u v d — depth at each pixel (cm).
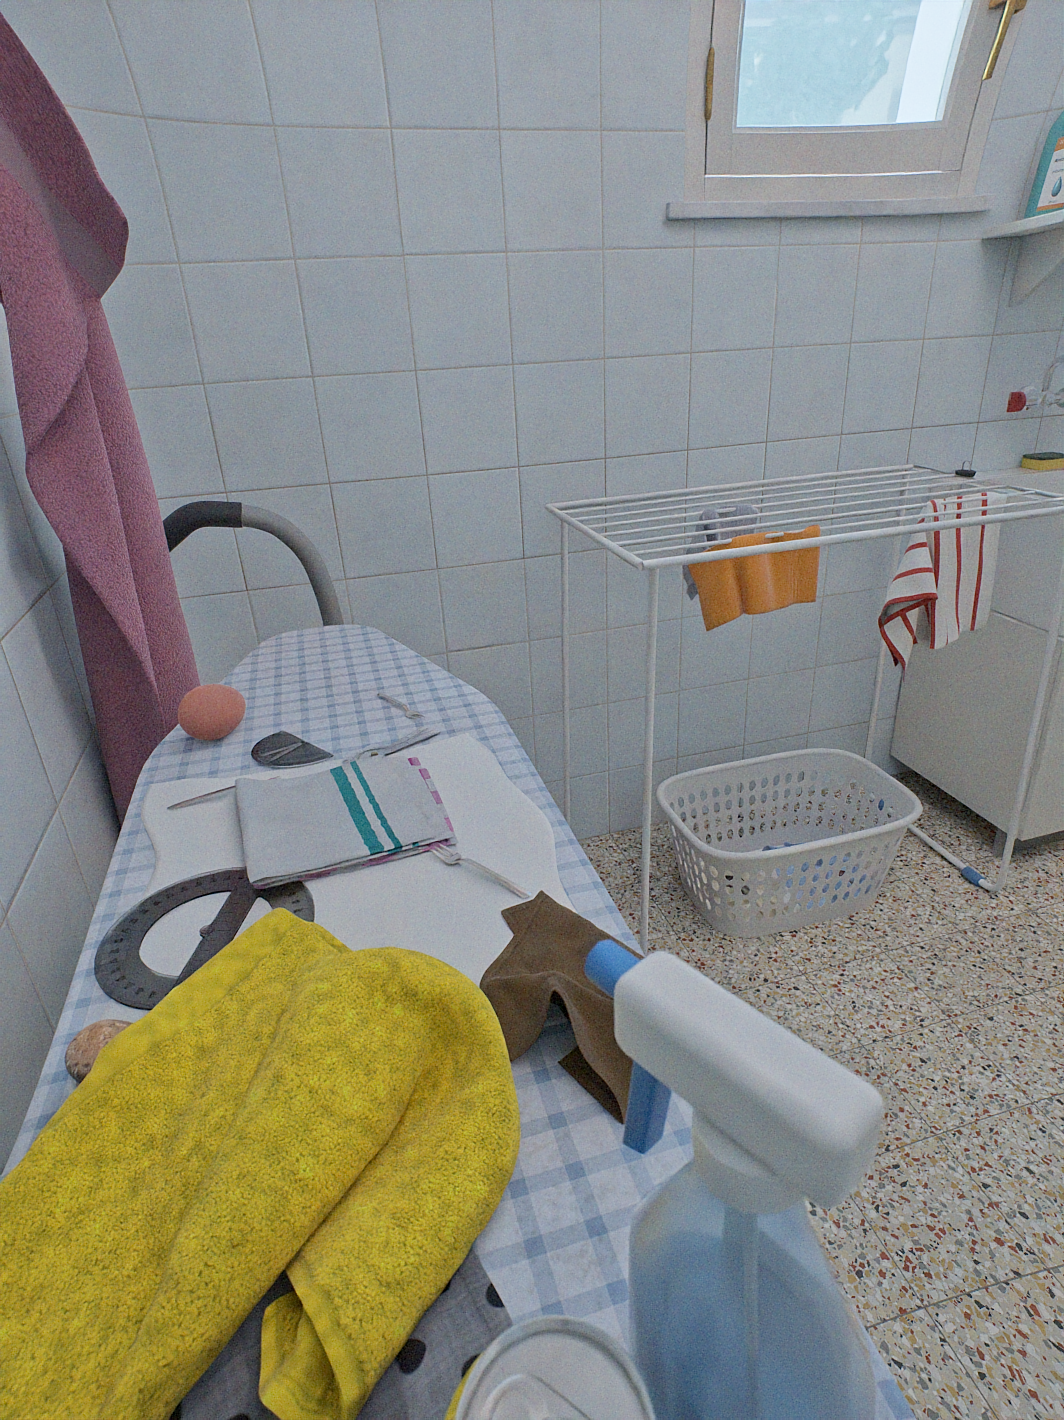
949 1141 134.1
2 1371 34.5
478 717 88.5
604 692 201.5
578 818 215.0
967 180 176.1
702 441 182.5
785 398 184.1
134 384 147.0
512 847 65.6
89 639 98.9
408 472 166.8
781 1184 20.5
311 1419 31.2
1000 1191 126.5
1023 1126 136.1
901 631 162.7
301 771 79.0
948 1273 116.6
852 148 166.5
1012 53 169.2
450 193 149.2
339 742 84.6
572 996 48.4
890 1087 144.1
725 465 186.4
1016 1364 109.1
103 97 131.3
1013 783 193.9
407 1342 33.6
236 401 152.8
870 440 194.6
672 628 199.8
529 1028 46.9
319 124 139.5
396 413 161.7
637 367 171.8
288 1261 34.8
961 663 204.0
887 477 200.1
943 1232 121.3
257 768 80.2
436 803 71.3
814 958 174.2
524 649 190.4
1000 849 202.4
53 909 84.5
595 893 59.9
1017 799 176.0
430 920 58.0
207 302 145.2
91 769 104.8
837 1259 118.2
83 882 94.8
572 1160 40.9
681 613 198.8
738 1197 21.0
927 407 195.5
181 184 137.4
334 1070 39.6
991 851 205.3
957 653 204.8
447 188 148.7
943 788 217.5
